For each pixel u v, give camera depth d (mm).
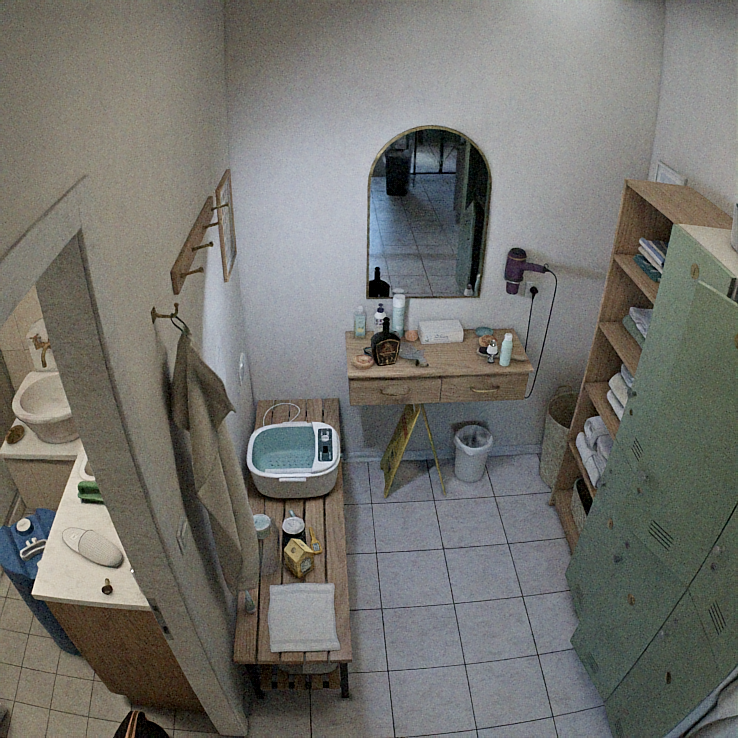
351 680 2332
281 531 2424
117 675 1954
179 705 2121
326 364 3065
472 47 2219
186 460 1651
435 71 2275
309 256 2720
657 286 2103
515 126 2431
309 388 3142
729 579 1374
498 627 2555
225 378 2339
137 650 1829
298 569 2204
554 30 2176
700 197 2068
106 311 1021
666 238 2295
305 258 2724
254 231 2626
